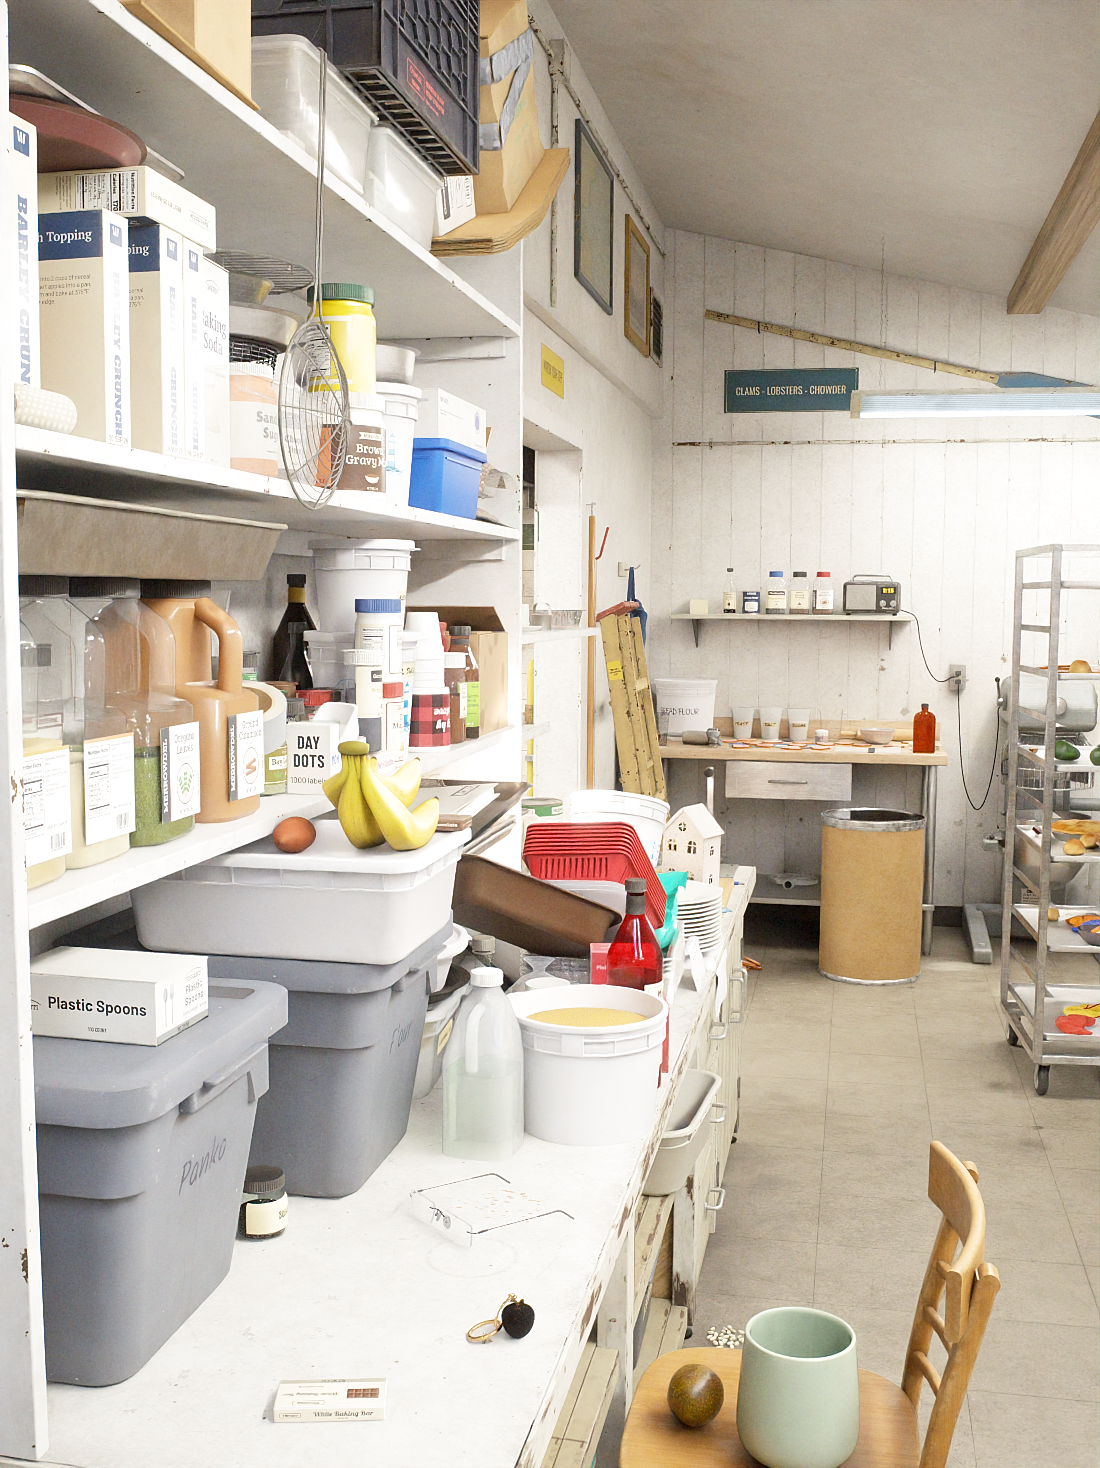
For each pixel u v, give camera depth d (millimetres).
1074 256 5452
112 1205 1296
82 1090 1253
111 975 1427
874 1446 1796
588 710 5312
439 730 2448
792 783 6317
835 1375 1701
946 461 6688
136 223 1405
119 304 1341
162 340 1417
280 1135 1777
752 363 6822
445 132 2103
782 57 4247
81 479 1479
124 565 1436
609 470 5794
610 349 5454
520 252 2877
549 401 4651
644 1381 1949
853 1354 1727
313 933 1689
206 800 1654
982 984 5840
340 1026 1722
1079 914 4762
